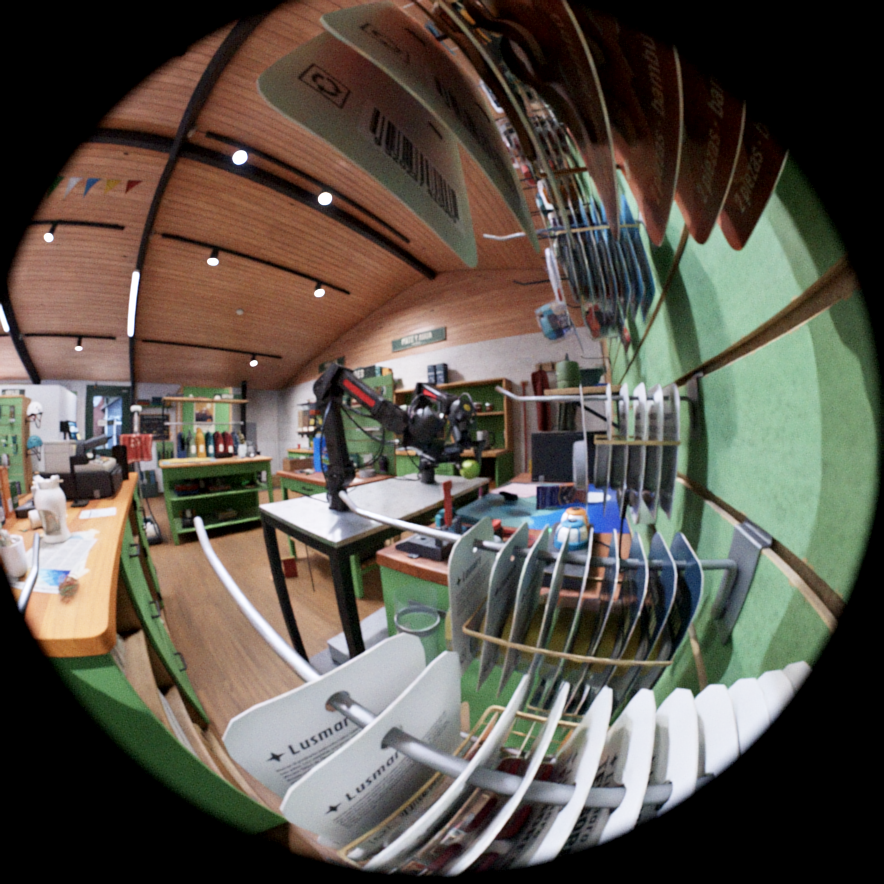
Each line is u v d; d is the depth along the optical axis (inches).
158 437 144.82
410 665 2.82
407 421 29.56
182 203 48.92
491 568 7.53
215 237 72.81
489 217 82.50
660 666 2.80
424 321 150.09
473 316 133.77
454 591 5.43
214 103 18.10
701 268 4.30
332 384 30.56
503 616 5.83
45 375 48.18
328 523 25.76
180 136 20.37
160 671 11.42
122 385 116.62
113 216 29.77
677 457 6.28
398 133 2.15
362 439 85.21
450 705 2.48
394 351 160.96
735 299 3.11
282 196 70.53
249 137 37.25
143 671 7.28
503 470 110.95
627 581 4.90
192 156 32.58
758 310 2.34
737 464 3.84
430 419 27.49
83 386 84.75
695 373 6.88
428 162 2.78
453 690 2.57
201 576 58.75
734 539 3.36
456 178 3.64
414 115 2.51
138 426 129.93
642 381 16.65
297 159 53.19
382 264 130.13
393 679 2.55
